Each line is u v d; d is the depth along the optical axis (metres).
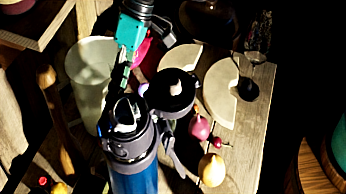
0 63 0.769
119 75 0.702
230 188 0.879
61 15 0.619
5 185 0.893
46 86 0.686
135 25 0.663
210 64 1.112
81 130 0.971
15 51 0.720
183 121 0.990
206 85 1.031
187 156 0.928
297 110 1.944
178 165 0.769
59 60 1.019
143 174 0.689
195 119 0.925
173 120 0.968
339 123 0.925
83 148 0.940
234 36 1.374
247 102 1.030
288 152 1.892
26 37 0.577
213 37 1.337
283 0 1.816
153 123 0.703
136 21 0.663
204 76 1.084
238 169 0.908
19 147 0.918
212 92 1.016
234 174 0.900
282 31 1.930
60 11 0.615
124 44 0.680
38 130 1.001
